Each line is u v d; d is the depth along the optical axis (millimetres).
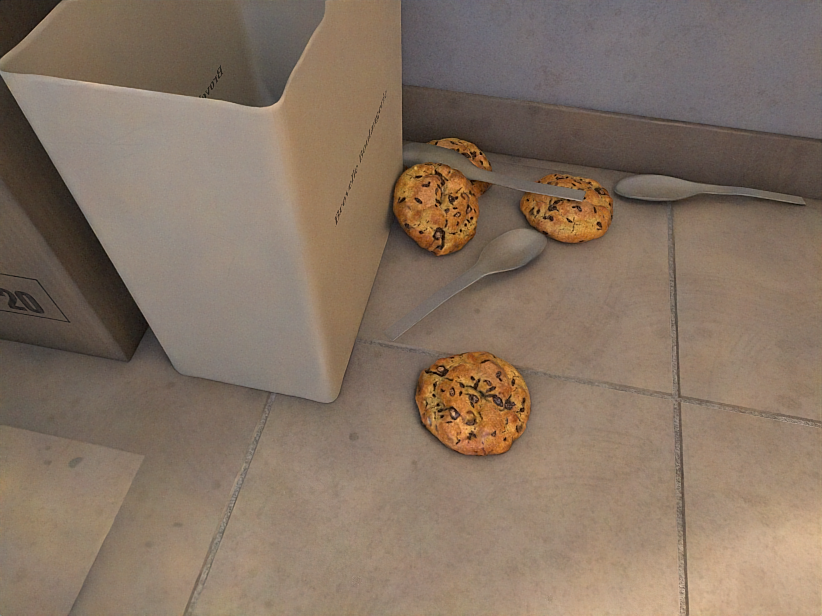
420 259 621
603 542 463
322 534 467
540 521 472
